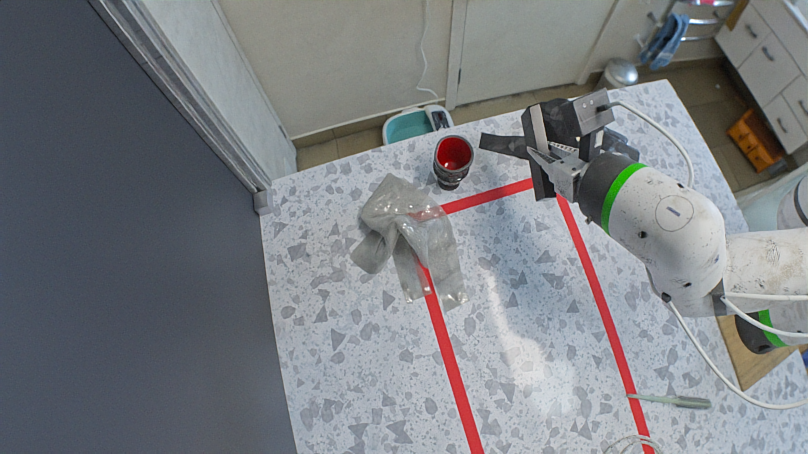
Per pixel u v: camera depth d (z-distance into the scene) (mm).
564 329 682
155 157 399
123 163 331
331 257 737
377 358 667
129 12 322
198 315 424
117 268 292
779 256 323
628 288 707
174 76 425
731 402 612
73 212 247
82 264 247
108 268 280
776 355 630
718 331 667
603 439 605
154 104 413
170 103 458
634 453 592
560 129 779
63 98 248
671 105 881
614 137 806
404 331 685
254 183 733
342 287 715
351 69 1464
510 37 1538
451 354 669
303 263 732
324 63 1389
